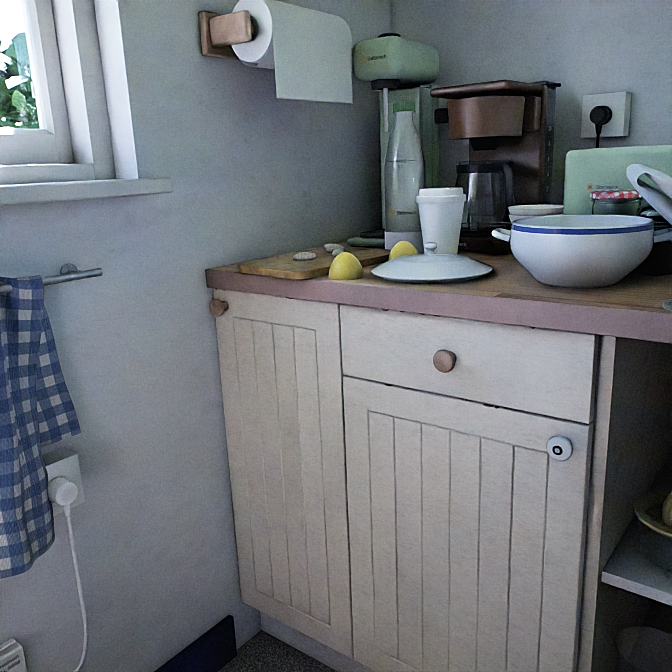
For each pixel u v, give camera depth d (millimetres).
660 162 1078
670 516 893
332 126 1434
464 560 998
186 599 1266
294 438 1168
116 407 1081
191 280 1173
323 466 1139
